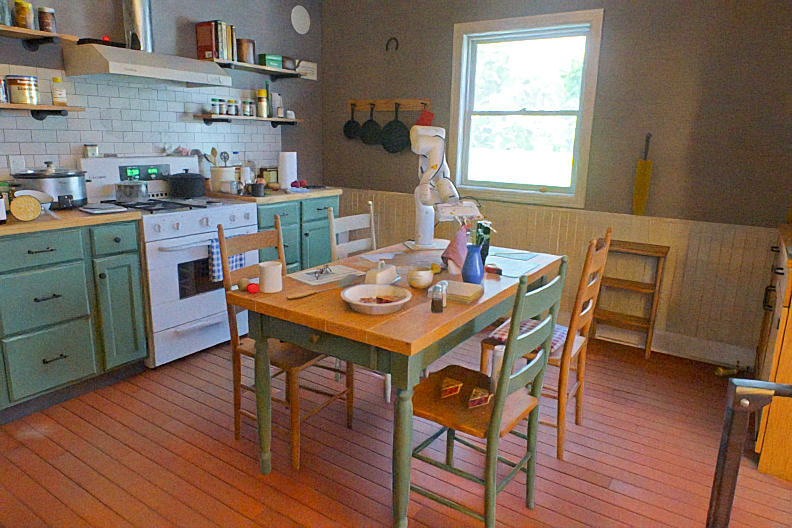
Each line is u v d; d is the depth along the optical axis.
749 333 3.150
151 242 2.791
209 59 3.418
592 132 3.445
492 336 2.344
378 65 4.258
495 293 1.979
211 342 3.215
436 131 2.572
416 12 3.993
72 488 1.998
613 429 2.497
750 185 3.022
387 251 2.646
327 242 4.020
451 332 1.823
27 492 1.971
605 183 3.454
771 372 2.112
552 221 3.691
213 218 3.099
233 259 3.166
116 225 2.648
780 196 2.954
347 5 4.323
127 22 3.028
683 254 3.273
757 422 2.301
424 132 2.559
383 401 2.707
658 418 2.606
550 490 2.053
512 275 2.231
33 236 2.344
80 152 3.041
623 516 1.921
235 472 2.115
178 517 1.862
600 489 2.066
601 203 3.490
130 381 2.855
